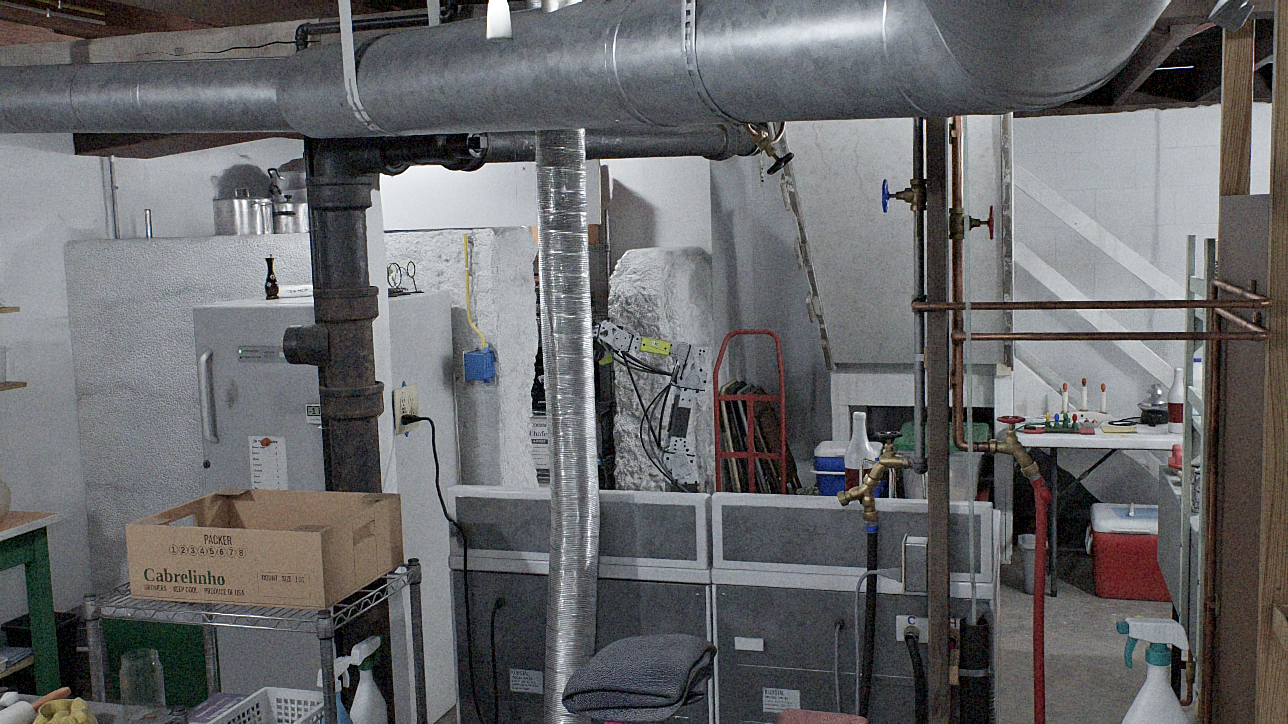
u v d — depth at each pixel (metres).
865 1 1.249
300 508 2.933
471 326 4.469
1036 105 1.092
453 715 4.434
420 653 2.884
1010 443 2.525
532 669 3.115
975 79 1.015
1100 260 6.735
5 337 4.751
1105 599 5.498
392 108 2.078
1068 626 5.162
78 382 5.094
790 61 1.341
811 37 1.307
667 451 3.451
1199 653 3.098
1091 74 0.897
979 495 5.844
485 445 4.515
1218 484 2.939
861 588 2.843
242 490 2.953
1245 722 2.567
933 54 1.173
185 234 5.771
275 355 3.995
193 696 4.564
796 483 6.834
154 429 5.010
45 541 4.440
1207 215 6.554
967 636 2.540
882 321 5.823
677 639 1.897
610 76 1.590
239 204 5.180
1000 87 0.994
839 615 2.866
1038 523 2.528
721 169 6.516
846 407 6.326
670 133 4.240
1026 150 6.778
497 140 3.391
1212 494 2.893
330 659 2.504
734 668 2.957
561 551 2.883
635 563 2.998
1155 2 0.623
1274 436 2.361
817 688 2.903
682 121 1.582
